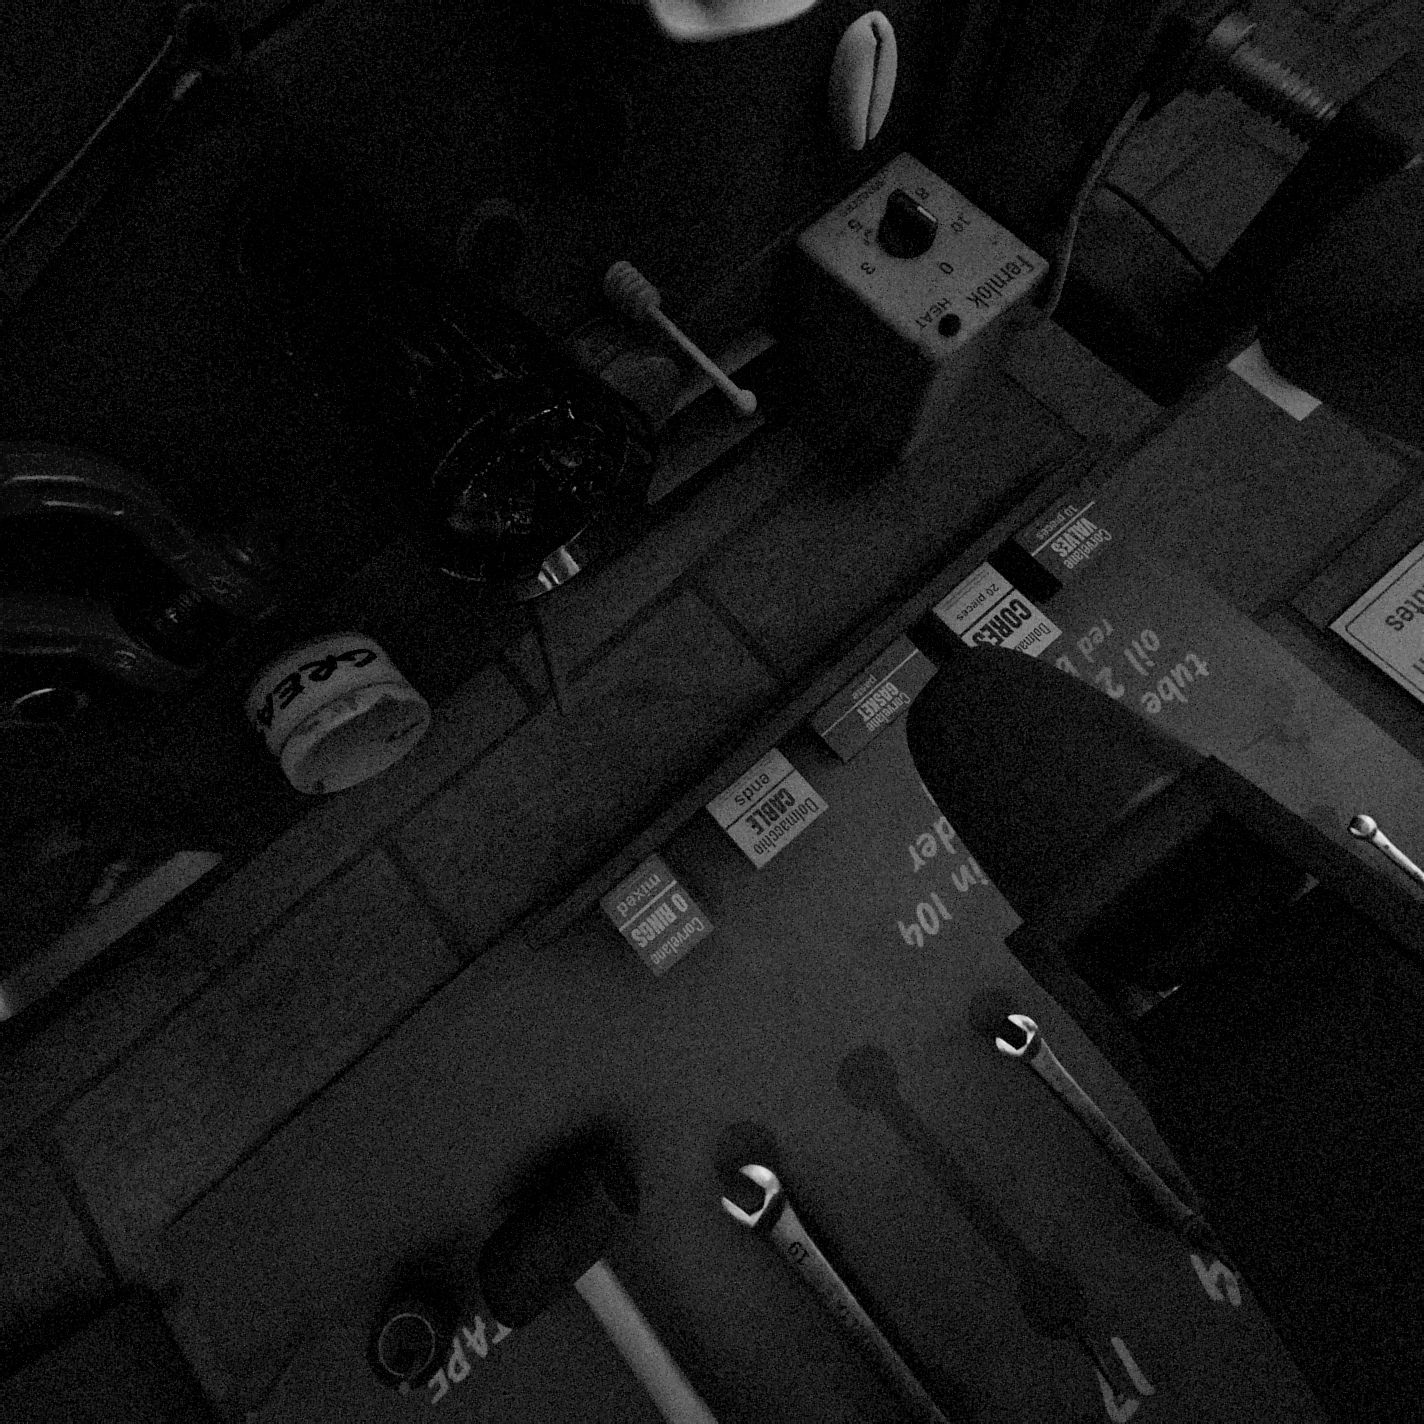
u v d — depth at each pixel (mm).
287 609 377
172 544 270
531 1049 523
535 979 534
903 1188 484
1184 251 637
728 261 405
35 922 433
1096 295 469
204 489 291
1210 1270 461
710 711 590
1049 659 558
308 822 595
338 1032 555
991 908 520
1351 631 558
